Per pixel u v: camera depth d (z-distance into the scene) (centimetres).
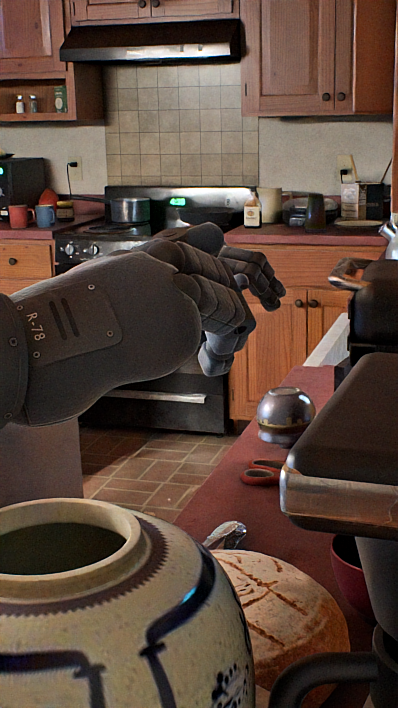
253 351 394.0
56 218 449.7
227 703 46.1
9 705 41.0
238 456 137.1
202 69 428.7
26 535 58.9
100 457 392.6
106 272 39.5
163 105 438.3
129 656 42.8
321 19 377.0
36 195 448.7
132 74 438.4
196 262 41.7
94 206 460.3
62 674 41.6
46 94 453.1
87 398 37.6
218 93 429.6
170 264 40.4
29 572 60.7
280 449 139.5
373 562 48.3
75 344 37.2
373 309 93.1
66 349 37.1
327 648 78.1
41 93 453.7
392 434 43.9
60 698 41.2
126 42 391.3
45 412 37.1
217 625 46.9
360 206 393.7
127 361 37.8
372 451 41.9
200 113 434.4
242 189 432.9
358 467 41.4
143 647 43.3
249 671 49.2
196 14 390.1
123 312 38.3
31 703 41.1
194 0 388.9
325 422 45.7
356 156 420.8
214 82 428.7
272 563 86.5
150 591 45.9
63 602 44.5
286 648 75.5
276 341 389.6
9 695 41.1
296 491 42.4
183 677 43.9
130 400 412.5
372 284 93.5
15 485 217.3
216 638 46.4
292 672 52.0
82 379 37.2
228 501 121.4
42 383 36.8
